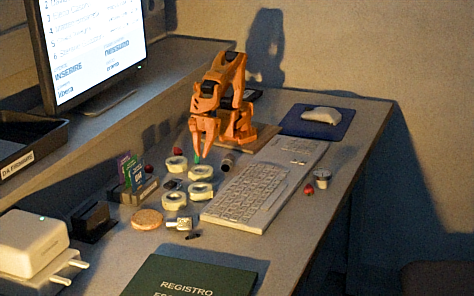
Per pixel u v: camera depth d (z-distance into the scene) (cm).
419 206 197.6
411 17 172.4
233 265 111.9
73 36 133.7
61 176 126.1
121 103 150.2
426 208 196.9
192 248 117.2
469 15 165.8
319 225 123.1
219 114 151.0
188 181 141.5
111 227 124.1
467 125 179.3
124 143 146.3
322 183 135.8
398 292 215.3
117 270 111.7
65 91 134.2
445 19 168.8
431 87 178.8
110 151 141.3
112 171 143.5
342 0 178.5
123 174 135.8
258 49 197.0
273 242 118.2
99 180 139.1
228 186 135.5
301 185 138.1
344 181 139.1
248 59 200.1
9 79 144.4
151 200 134.1
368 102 182.3
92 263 113.9
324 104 182.0
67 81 134.3
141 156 154.1
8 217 108.1
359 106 179.7
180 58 182.2
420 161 190.6
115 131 141.9
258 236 120.2
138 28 157.1
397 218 203.0
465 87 174.7
